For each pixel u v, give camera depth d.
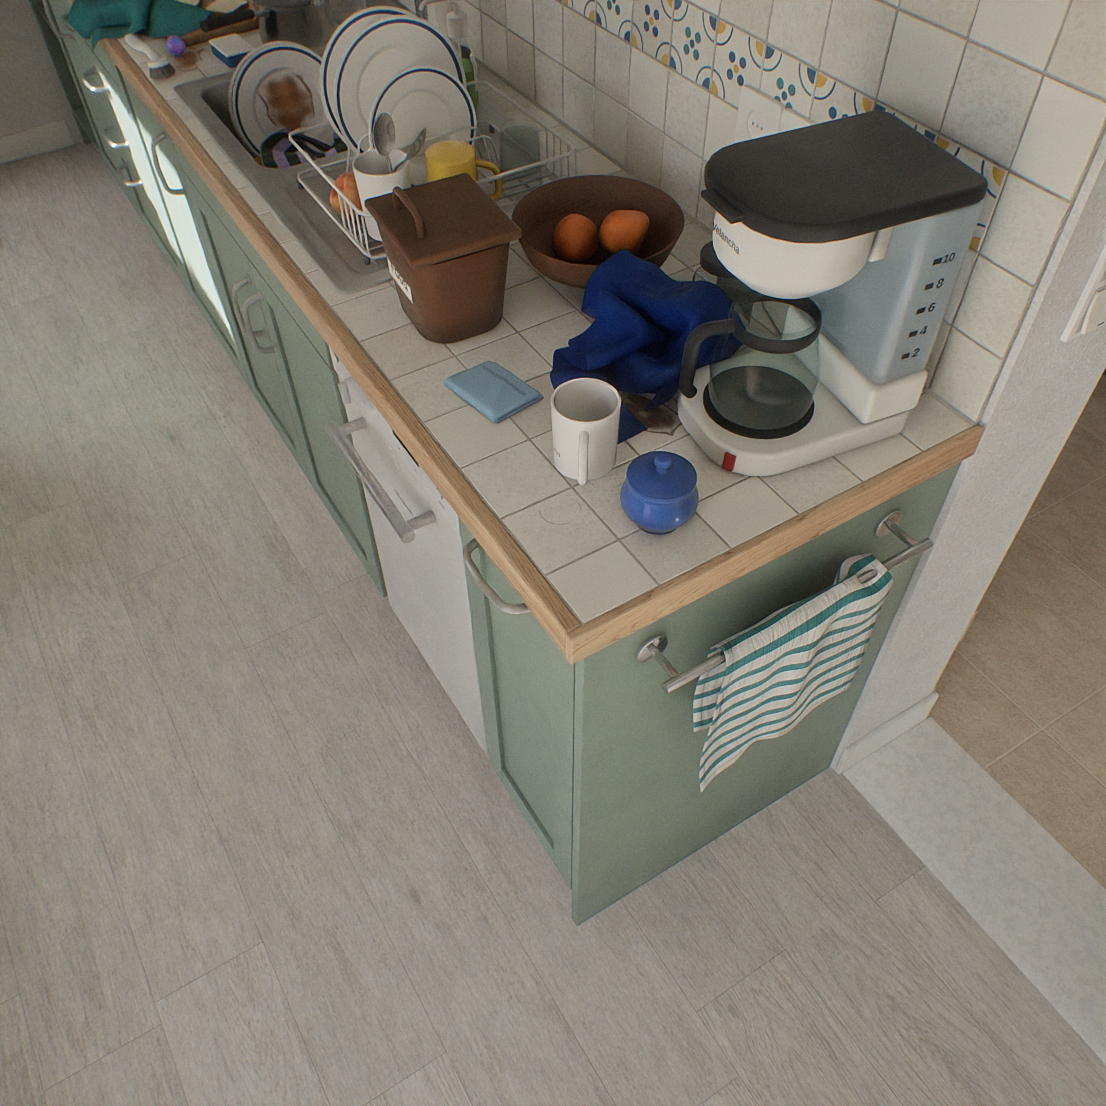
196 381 2.706
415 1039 1.584
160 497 2.409
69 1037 1.593
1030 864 1.761
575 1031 1.589
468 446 1.198
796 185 0.946
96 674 2.064
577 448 1.111
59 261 3.114
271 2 2.024
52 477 2.461
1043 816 1.825
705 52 1.356
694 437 1.183
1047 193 0.999
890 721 1.861
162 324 2.884
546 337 1.341
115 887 1.758
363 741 1.949
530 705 1.382
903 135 1.010
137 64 1.955
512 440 1.204
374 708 1.999
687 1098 1.523
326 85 1.547
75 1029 1.601
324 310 1.389
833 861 1.772
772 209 0.918
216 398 2.656
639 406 1.243
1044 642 2.086
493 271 1.267
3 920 1.721
